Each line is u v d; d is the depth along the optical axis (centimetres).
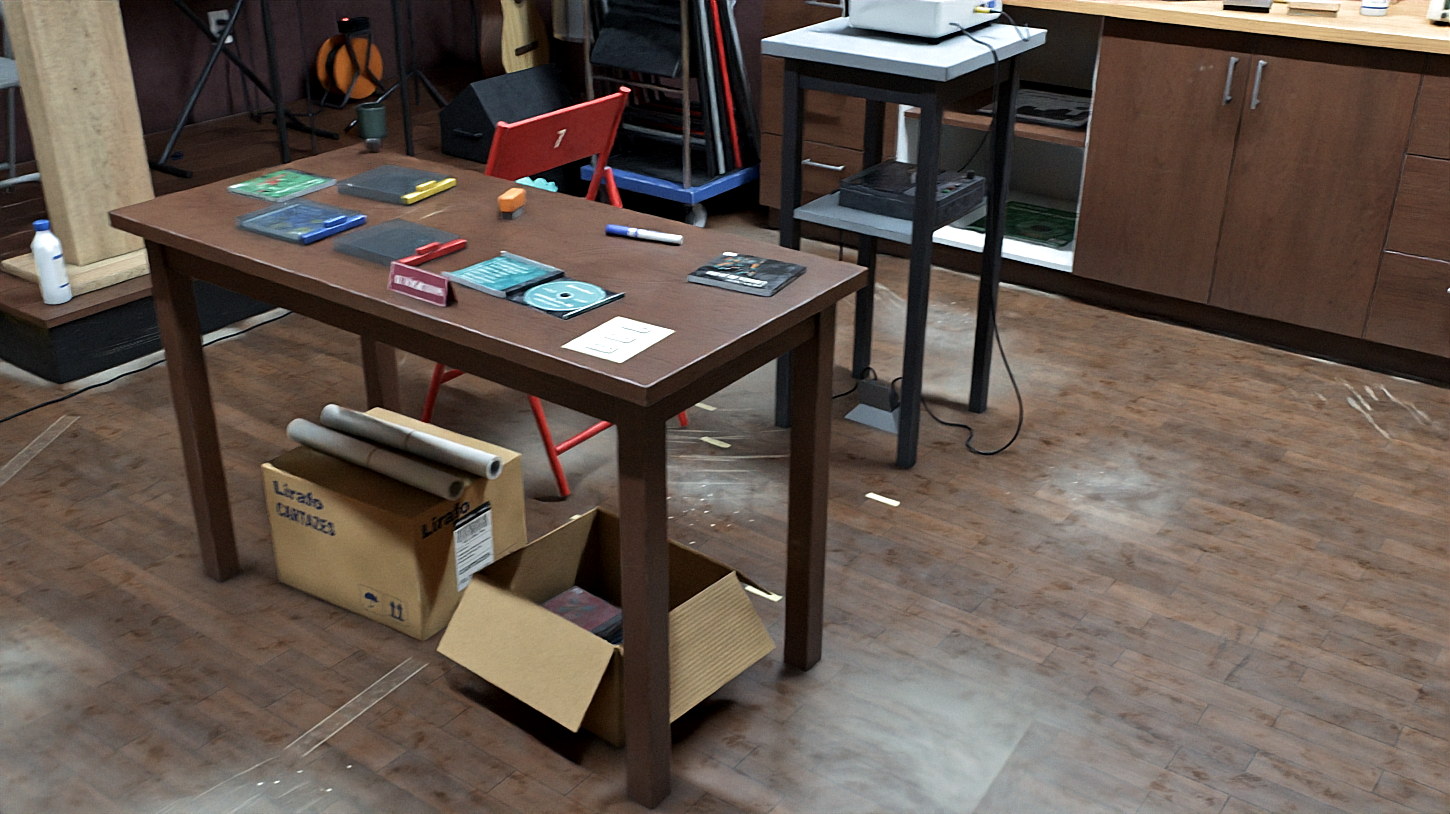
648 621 203.8
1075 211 455.9
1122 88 380.2
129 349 371.2
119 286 370.4
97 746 232.6
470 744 233.1
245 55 530.5
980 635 261.8
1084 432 337.3
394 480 260.3
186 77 513.2
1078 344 385.3
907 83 286.4
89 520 297.7
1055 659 255.3
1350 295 364.1
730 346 195.5
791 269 218.5
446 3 603.3
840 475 317.2
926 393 356.5
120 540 290.6
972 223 440.5
